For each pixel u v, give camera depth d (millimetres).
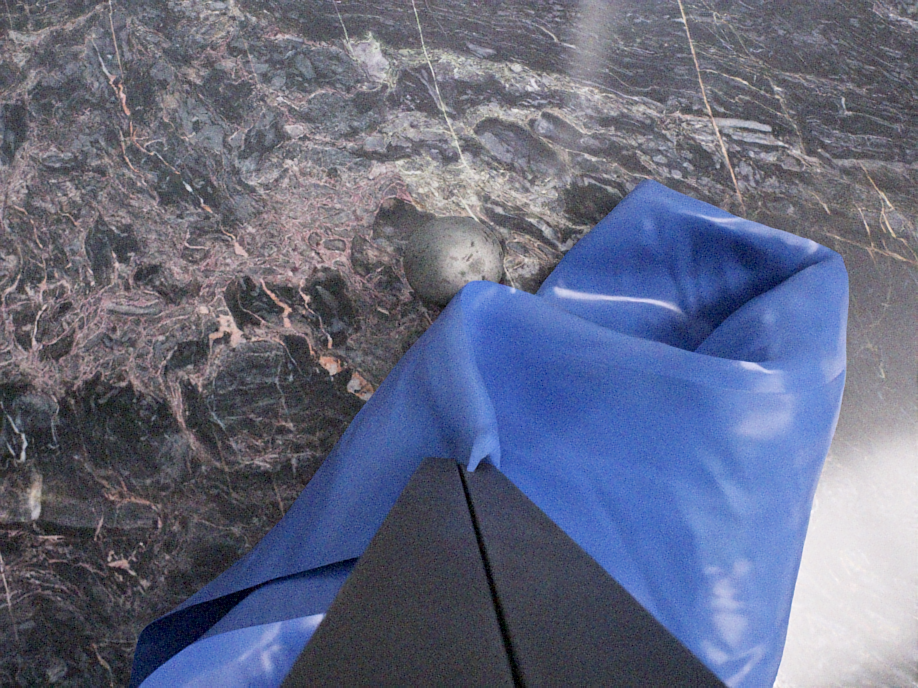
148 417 213
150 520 202
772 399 141
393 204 240
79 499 204
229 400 215
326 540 141
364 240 235
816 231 236
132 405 214
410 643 51
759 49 264
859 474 206
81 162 246
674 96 256
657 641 55
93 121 253
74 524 201
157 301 227
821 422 152
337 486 150
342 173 244
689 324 221
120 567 197
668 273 220
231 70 261
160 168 245
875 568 197
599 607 61
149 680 143
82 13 271
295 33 267
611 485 159
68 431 211
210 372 218
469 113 253
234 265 231
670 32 267
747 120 252
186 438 210
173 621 174
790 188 242
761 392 140
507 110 254
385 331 223
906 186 242
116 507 203
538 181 243
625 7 272
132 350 221
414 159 246
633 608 61
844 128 251
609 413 151
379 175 244
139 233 236
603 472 158
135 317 225
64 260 232
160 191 242
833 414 157
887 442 210
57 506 203
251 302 227
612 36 266
